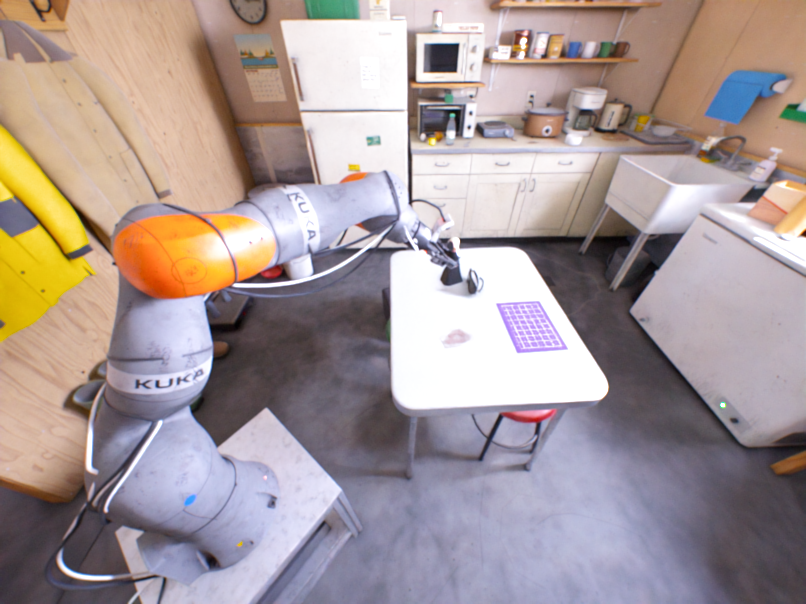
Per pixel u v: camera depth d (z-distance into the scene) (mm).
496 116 2558
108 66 1458
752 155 1833
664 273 1797
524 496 1274
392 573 1092
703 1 2137
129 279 387
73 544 1157
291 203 510
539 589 1059
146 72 1676
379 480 1322
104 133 1314
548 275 2453
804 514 1223
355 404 1596
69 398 1258
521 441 1447
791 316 1212
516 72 2390
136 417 457
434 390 851
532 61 2148
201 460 527
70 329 1267
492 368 907
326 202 548
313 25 1619
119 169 1395
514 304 1121
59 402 1222
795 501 1258
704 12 2132
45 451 1171
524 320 1057
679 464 1367
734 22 1943
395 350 960
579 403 842
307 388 1669
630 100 2546
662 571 1094
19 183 1008
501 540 1163
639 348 1877
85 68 1238
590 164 2292
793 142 1664
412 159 2266
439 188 2342
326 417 1541
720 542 1156
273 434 936
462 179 2342
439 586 1066
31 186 1032
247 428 951
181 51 1950
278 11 2110
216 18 2125
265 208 477
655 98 2541
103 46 1435
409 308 1109
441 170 2290
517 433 1476
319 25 1620
